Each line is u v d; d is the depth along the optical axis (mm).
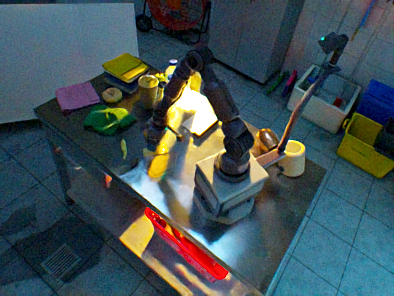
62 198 1893
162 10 3461
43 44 2047
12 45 1979
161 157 1290
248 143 985
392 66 2691
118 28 2211
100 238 1755
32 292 1516
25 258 1620
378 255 1952
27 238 1693
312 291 1728
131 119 1393
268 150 1347
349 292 1757
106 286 1585
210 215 1101
